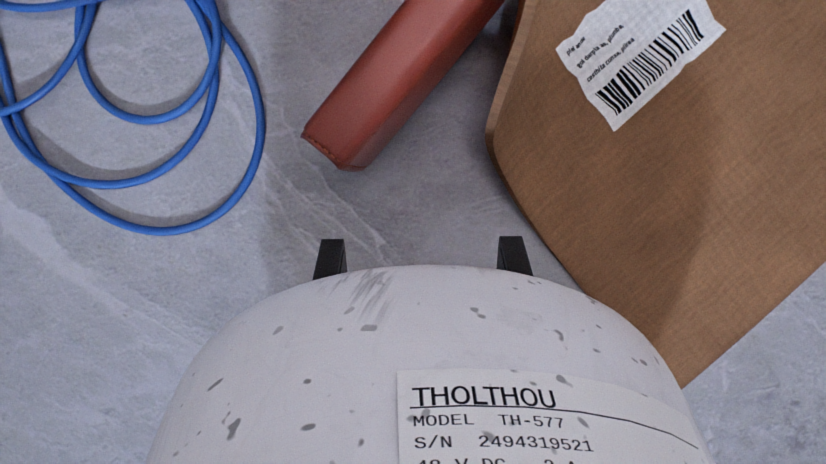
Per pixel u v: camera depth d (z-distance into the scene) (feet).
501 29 0.891
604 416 0.183
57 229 0.950
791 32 0.862
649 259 0.912
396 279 0.238
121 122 0.925
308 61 0.905
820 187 0.889
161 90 0.917
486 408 0.177
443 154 0.916
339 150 0.633
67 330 0.970
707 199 0.898
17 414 0.994
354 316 0.217
